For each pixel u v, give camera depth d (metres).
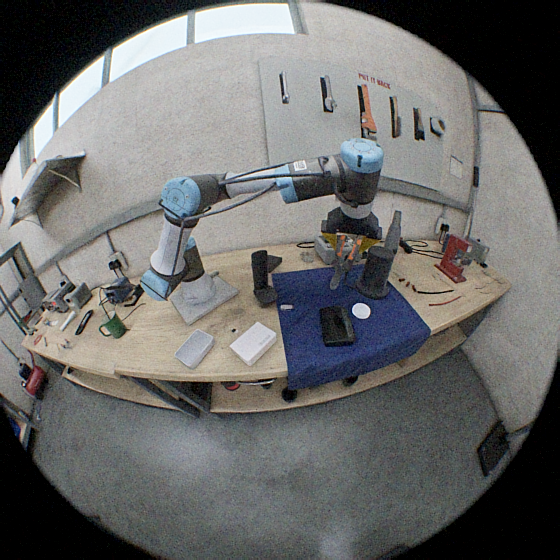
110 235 0.710
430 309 0.423
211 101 0.409
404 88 0.284
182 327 0.474
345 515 0.322
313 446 0.753
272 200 0.756
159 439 0.751
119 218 0.644
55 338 0.461
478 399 0.535
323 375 0.373
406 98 0.322
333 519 0.317
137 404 0.946
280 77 0.346
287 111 0.468
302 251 0.814
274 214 0.801
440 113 0.303
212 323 0.482
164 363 0.371
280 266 0.712
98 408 0.805
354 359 0.353
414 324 0.390
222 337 0.438
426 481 0.301
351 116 0.468
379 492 0.389
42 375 0.673
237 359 0.381
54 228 0.518
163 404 0.795
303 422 0.895
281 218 0.817
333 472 0.588
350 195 0.225
